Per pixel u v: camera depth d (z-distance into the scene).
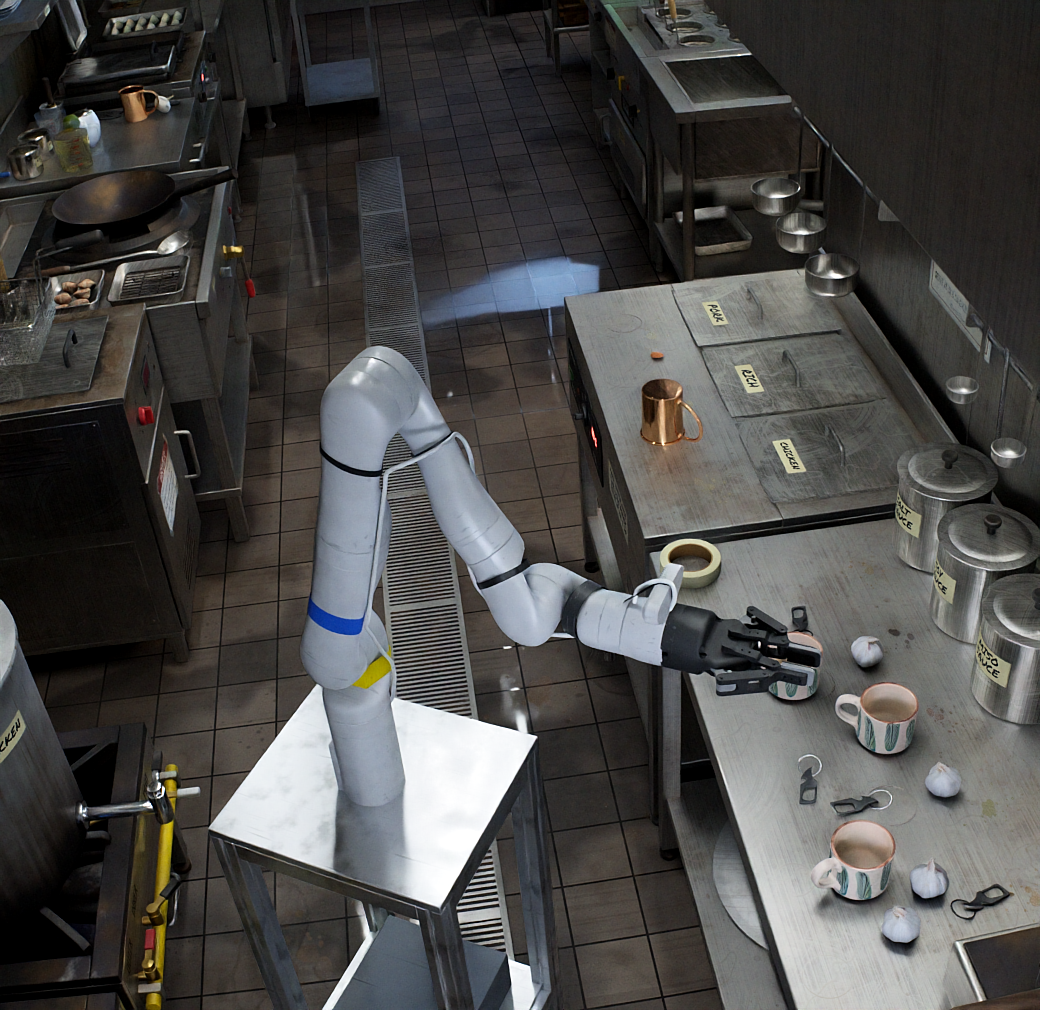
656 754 2.697
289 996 2.145
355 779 1.883
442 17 7.681
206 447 3.794
